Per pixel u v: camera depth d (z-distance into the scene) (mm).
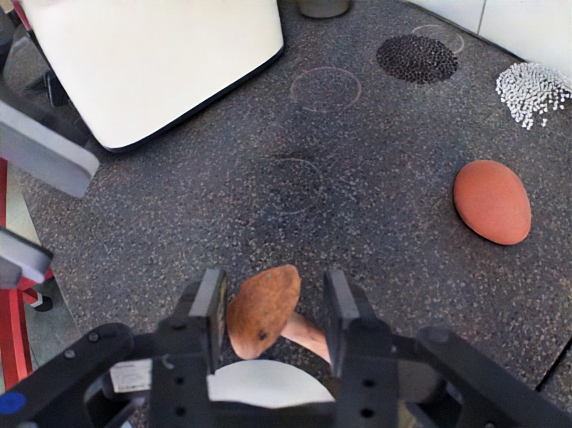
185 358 84
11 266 89
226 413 75
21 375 913
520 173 354
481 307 293
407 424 255
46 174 111
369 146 394
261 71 480
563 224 319
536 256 308
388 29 502
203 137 430
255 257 343
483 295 298
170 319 105
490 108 404
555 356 261
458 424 84
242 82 459
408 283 313
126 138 410
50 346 1169
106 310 332
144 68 363
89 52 319
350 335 103
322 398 203
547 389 249
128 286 342
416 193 357
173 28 355
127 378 97
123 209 390
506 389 78
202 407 69
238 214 369
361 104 428
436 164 372
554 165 354
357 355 94
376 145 394
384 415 67
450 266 315
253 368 216
